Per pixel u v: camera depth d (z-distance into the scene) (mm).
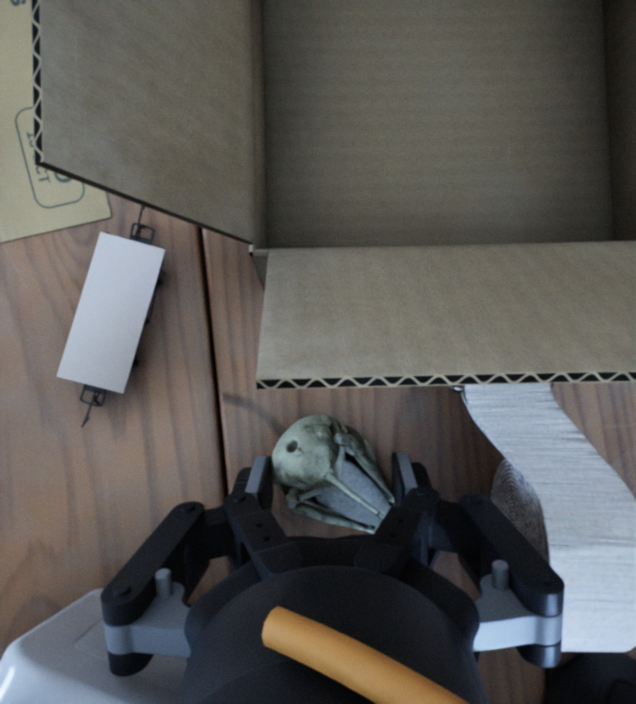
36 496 288
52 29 146
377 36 305
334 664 106
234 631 133
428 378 150
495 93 306
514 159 303
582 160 304
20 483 289
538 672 290
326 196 299
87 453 291
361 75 304
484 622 172
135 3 172
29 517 288
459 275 200
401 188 301
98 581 287
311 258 213
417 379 150
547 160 304
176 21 187
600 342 163
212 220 196
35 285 295
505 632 174
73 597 286
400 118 303
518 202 302
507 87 306
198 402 294
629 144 286
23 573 286
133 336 280
